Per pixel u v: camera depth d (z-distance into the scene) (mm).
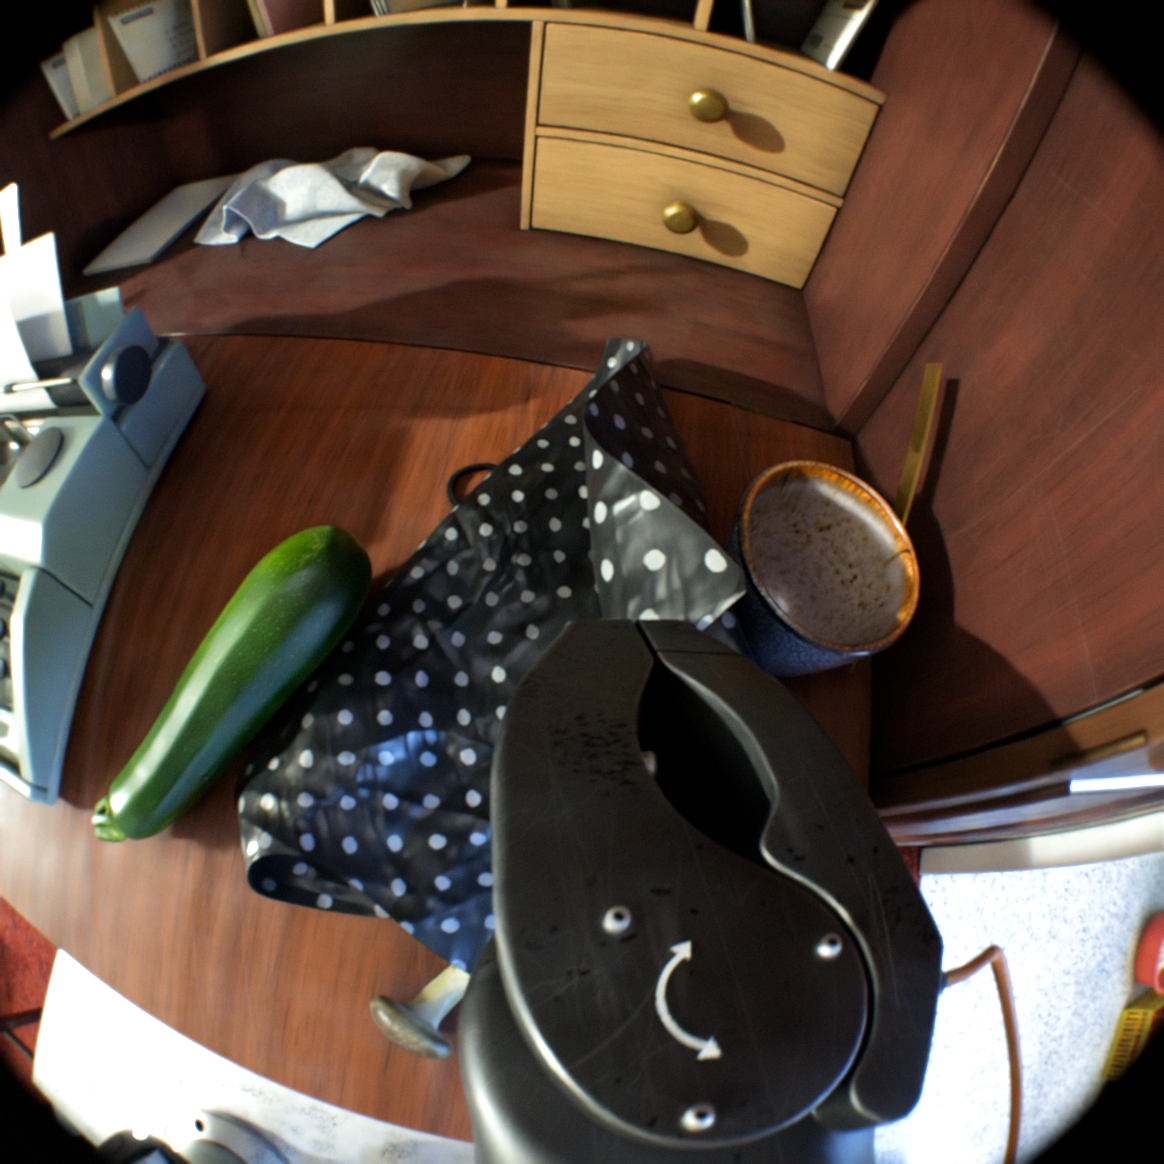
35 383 180
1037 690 141
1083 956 723
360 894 194
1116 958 690
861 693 257
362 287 364
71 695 200
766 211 352
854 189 298
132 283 377
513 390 323
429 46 358
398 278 371
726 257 403
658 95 279
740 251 394
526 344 343
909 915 56
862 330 295
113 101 225
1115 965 678
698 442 318
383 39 344
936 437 235
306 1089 145
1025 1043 625
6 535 173
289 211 393
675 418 324
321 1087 148
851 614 227
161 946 165
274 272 374
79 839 178
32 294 173
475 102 428
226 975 167
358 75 387
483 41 354
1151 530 93
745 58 233
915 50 166
